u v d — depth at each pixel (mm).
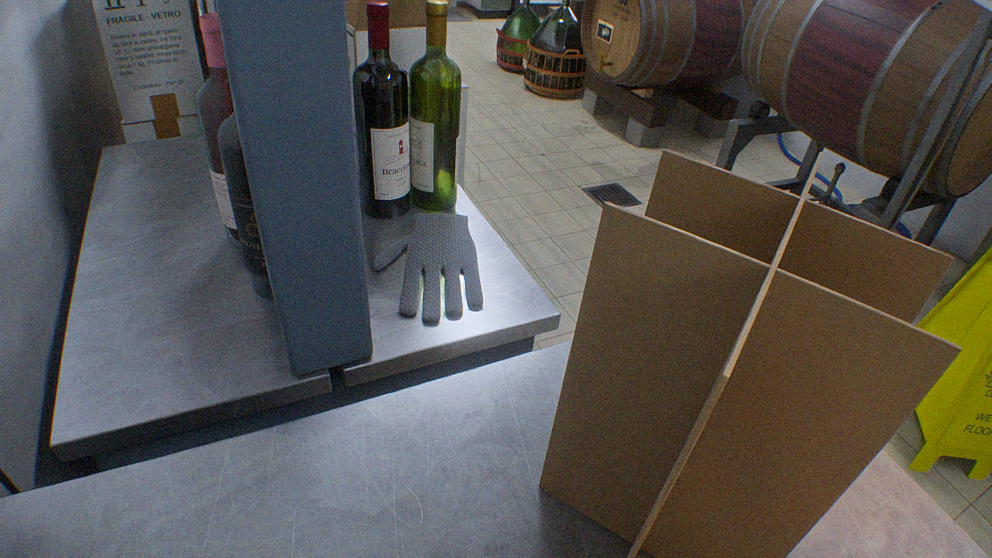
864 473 439
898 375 217
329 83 418
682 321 263
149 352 594
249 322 647
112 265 701
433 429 436
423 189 853
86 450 511
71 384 547
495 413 455
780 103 2111
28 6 805
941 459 1589
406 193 841
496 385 478
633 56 2804
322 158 453
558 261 2197
